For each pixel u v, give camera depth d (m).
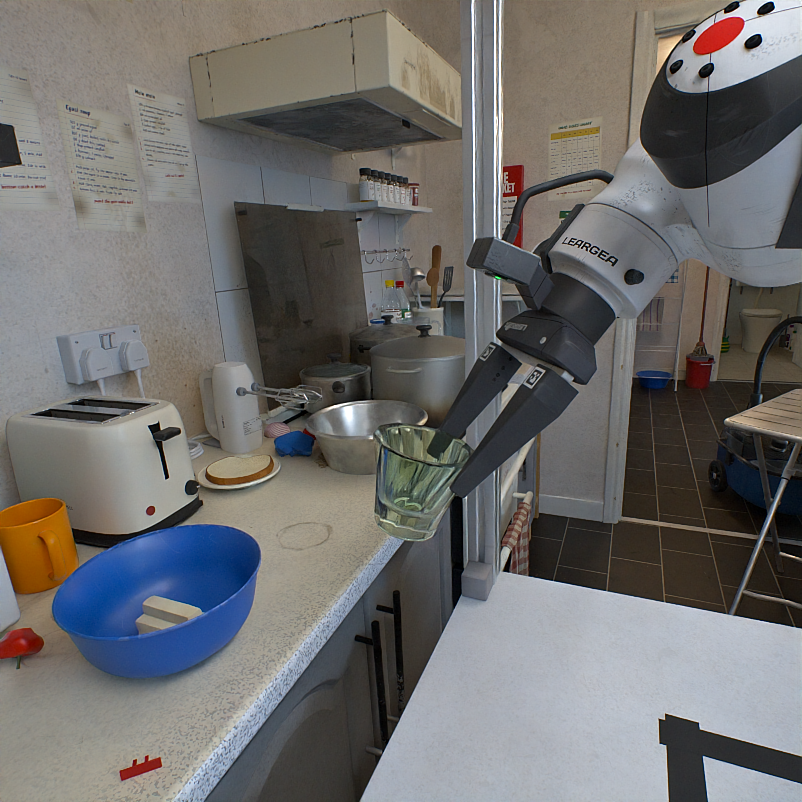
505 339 0.463
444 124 1.321
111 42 0.976
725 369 5.283
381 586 0.839
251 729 0.494
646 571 2.167
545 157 2.225
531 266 0.398
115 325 1.024
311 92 1.055
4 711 0.500
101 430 0.723
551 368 0.397
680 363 4.961
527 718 0.557
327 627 0.614
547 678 0.607
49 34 0.875
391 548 0.774
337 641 0.716
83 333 0.932
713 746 0.516
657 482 2.942
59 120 0.898
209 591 0.640
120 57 0.995
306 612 0.617
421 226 2.429
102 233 0.986
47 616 0.632
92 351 0.925
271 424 1.221
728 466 2.685
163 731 0.470
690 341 4.878
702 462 3.169
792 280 0.349
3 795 0.420
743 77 0.261
